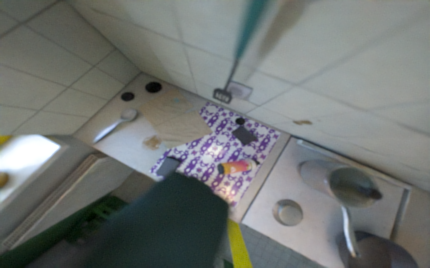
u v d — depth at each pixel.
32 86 0.302
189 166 0.445
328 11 0.101
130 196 1.198
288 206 0.405
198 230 0.099
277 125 0.450
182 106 0.508
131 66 0.496
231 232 0.692
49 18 0.258
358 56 0.123
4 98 0.278
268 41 0.149
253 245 1.097
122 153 0.458
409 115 0.163
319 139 0.399
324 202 0.424
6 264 0.615
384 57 0.114
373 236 0.330
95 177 0.681
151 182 1.233
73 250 0.073
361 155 0.374
